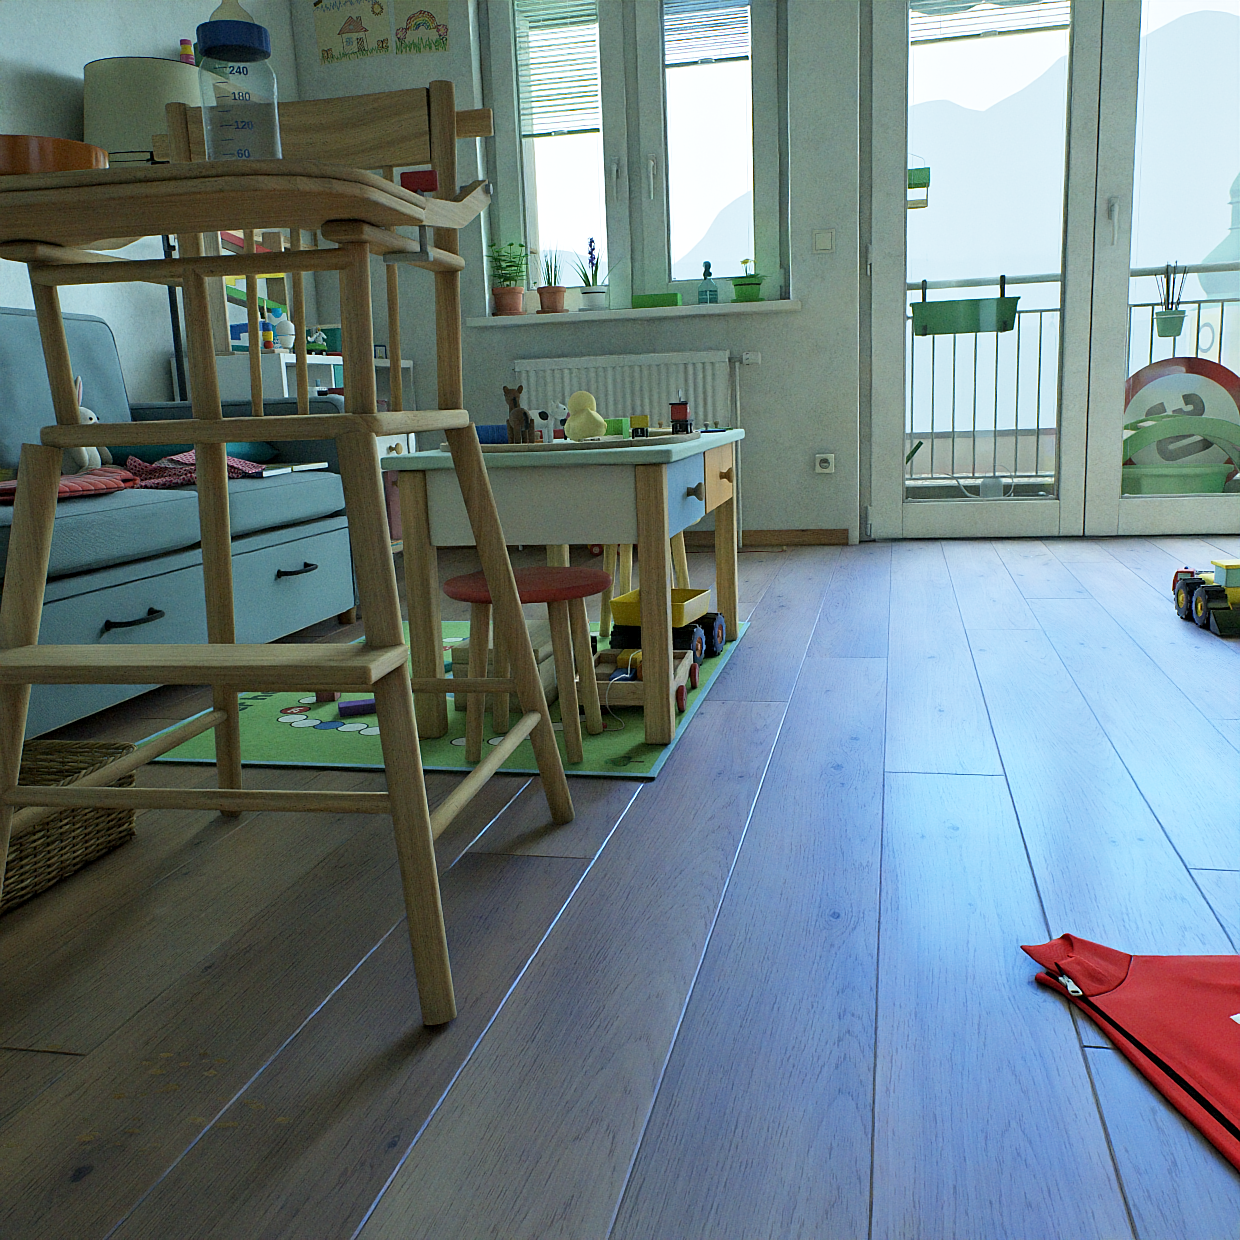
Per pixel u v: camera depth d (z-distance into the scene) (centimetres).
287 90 449.9
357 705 222.2
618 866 147.5
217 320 372.6
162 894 144.7
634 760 188.0
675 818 163.4
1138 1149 90.0
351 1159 92.3
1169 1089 96.0
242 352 377.3
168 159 148.6
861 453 446.4
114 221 106.8
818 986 116.0
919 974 117.6
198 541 264.6
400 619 112.6
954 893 135.9
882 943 124.4
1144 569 358.7
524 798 174.1
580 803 171.0
